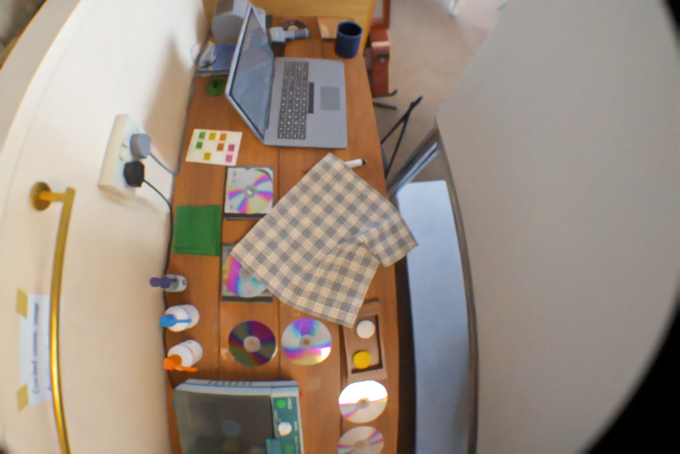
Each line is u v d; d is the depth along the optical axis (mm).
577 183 283
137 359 464
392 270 650
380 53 1299
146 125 605
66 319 298
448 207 1224
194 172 756
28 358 204
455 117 635
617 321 175
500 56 435
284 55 927
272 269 633
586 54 238
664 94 125
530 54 354
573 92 277
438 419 831
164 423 489
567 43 269
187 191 734
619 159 206
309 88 849
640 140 170
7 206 226
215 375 548
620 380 132
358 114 828
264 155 775
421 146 881
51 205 306
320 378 549
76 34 337
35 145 277
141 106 578
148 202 611
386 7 1165
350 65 908
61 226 257
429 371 932
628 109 184
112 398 345
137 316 503
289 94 840
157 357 549
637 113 171
